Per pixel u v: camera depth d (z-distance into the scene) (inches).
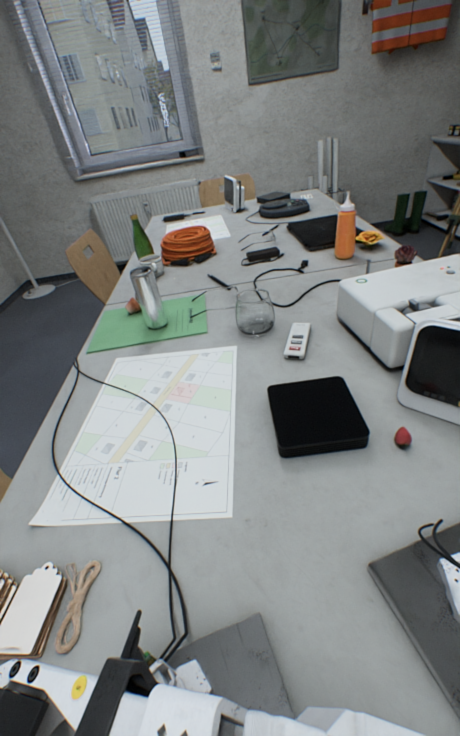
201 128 112.19
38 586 15.68
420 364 20.12
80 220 127.40
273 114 111.07
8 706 5.99
